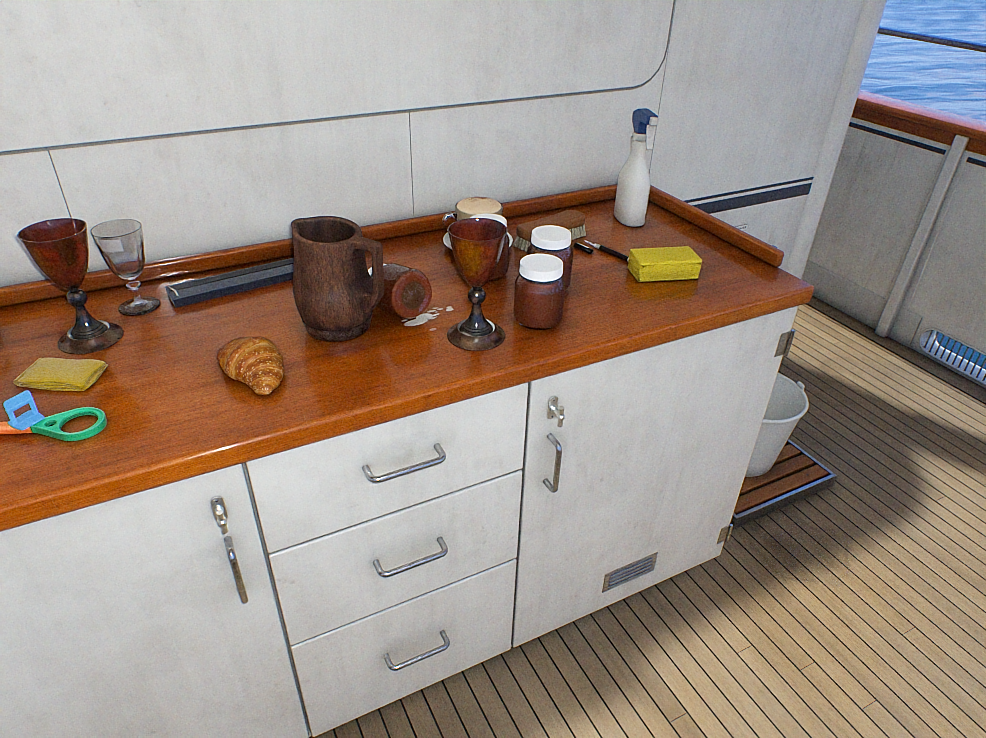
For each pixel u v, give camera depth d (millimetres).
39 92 1082
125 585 971
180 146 1219
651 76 1584
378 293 1090
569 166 1617
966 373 2677
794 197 2036
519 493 1269
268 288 1284
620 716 1541
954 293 2648
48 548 885
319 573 1137
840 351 2832
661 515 1542
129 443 915
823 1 1705
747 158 1866
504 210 1572
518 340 1148
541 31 1407
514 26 1376
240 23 1158
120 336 1131
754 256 1438
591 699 1573
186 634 1073
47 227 1052
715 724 1530
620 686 1600
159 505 928
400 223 1471
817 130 1933
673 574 1719
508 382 1090
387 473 1044
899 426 2428
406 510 1156
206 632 1090
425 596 1302
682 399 1349
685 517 1597
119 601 980
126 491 880
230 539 1005
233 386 1026
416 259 1399
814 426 2419
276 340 1134
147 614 1016
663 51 1563
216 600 1064
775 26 1678
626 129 1636
